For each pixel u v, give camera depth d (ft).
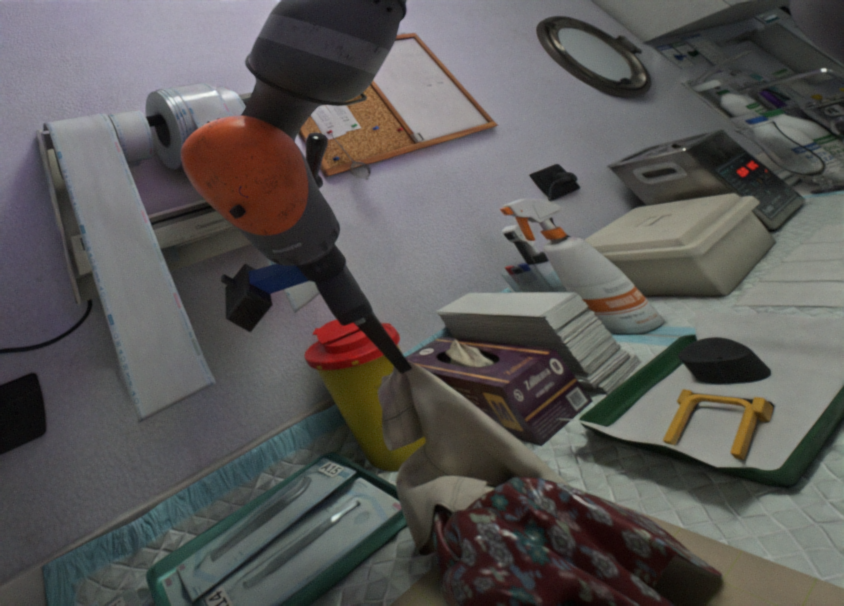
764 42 6.519
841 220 2.825
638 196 3.548
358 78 1.370
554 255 2.547
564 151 3.929
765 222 2.978
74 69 3.140
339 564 1.381
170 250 2.299
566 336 1.997
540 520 1.084
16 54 3.095
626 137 4.297
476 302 2.485
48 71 3.073
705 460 1.255
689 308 2.343
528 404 1.764
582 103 4.476
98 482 1.831
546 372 1.868
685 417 1.545
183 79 3.338
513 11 5.347
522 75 4.523
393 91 3.820
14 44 3.146
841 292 2.033
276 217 1.418
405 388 1.539
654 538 1.065
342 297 1.415
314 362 2.038
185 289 2.394
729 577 1.043
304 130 3.251
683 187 3.307
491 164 3.593
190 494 1.839
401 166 3.337
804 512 1.137
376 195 3.109
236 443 2.028
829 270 2.258
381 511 1.557
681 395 1.639
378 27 1.345
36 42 3.207
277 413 2.142
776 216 3.043
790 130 3.787
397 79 3.937
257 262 2.589
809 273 2.296
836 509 1.120
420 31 4.561
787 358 1.703
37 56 3.130
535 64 4.717
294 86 1.430
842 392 1.413
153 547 1.706
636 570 1.054
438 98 3.913
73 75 3.105
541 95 4.384
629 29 5.794
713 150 3.379
